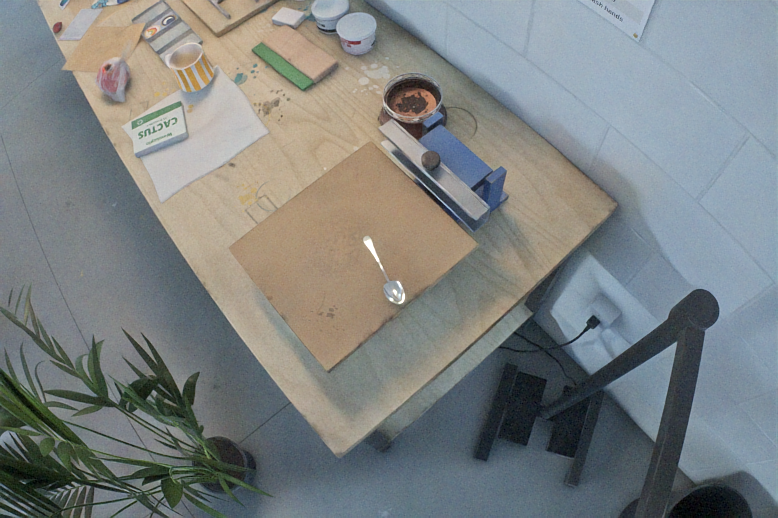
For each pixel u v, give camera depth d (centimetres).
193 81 113.5
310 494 158.9
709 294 67.4
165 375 112.5
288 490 159.5
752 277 82.0
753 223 74.9
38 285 190.3
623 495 155.0
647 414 153.2
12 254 196.6
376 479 160.8
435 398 153.8
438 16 109.3
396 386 89.6
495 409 164.3
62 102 231.3
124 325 183.0
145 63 122.9
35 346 179.4
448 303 95.4
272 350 92.6
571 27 81.6
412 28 120.7
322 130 111.3
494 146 108.6
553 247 99.2
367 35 114.9
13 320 92.4
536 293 151.7
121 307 186.0
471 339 92.6
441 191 93.9
